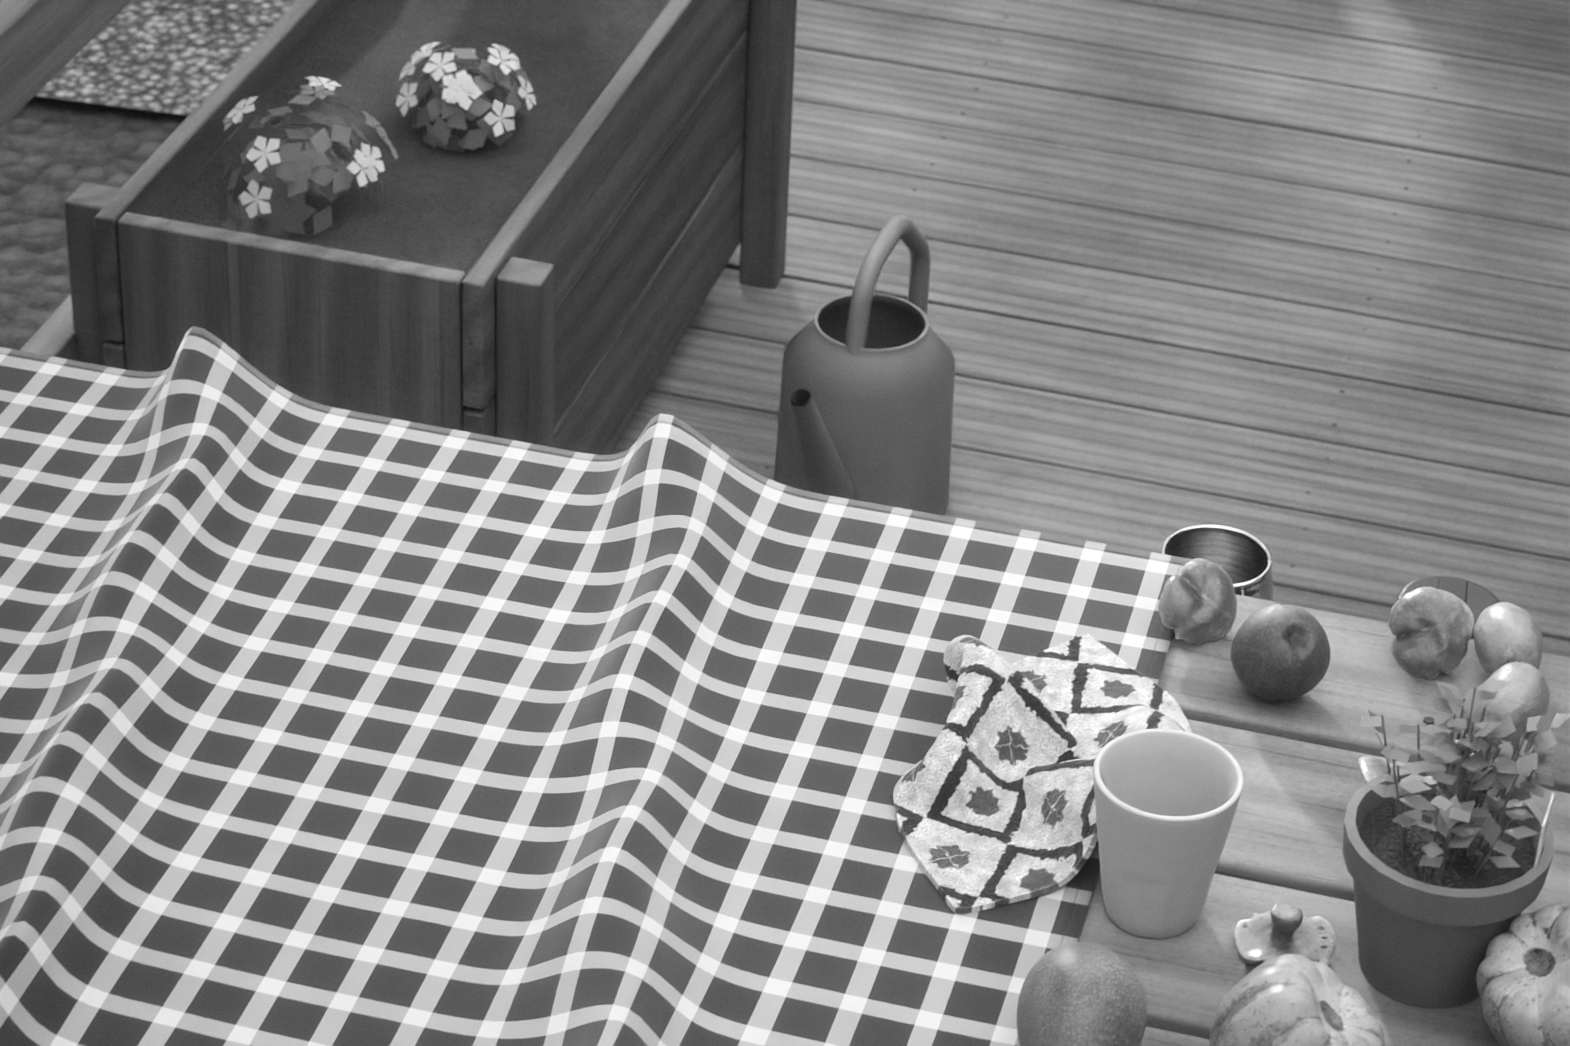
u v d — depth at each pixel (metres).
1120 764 2.087
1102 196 4.406
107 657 2.225
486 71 3.555
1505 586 3.737
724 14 3.909
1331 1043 1.902
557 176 3.435
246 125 3.601
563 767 2.186
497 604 2.338
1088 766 2.159
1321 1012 1.926
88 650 2.242
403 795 2.170
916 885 2.118
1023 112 4.584
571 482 2.460
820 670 2.292
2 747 2.190
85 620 2.268
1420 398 4.042
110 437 2.483
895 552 2.405
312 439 2.492
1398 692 2.302
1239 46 4.767
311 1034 1.990
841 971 2.051
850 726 2.244
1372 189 4.450
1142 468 3.899
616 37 3.794
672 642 2.276
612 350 3.723
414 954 2.048
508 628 2.316
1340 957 2.083
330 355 3.348
